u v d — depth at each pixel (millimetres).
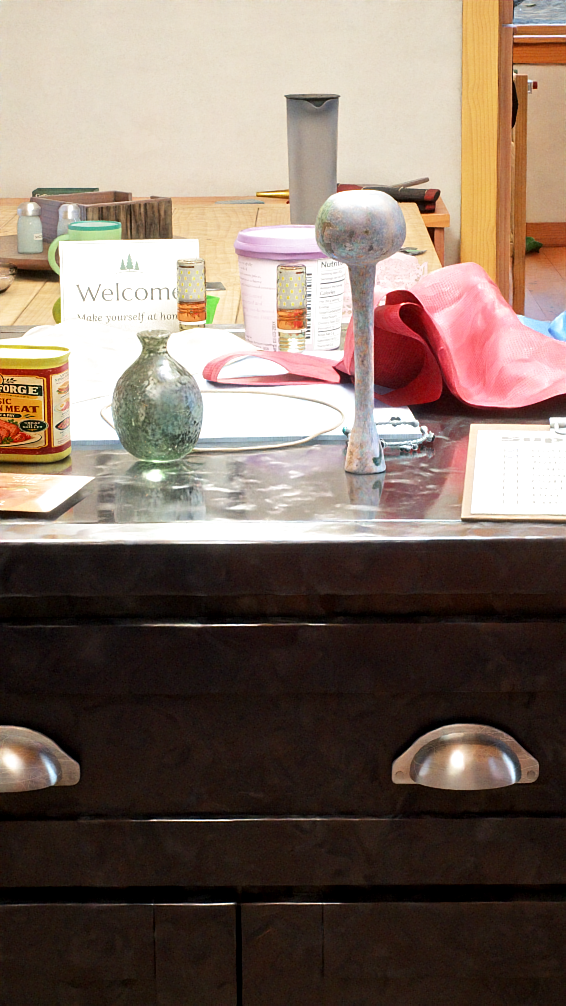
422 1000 1654
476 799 1618
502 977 1641
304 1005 1647
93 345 2224
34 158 5863
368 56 5796
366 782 1616
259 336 2263
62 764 1602
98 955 1640
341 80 5810
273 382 2077
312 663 1588
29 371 1766
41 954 1640
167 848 1620
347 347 1977
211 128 5841
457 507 1635
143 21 5781
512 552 1552
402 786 1616
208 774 1615
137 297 2325
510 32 5946
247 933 1634
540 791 1616
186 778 1616
